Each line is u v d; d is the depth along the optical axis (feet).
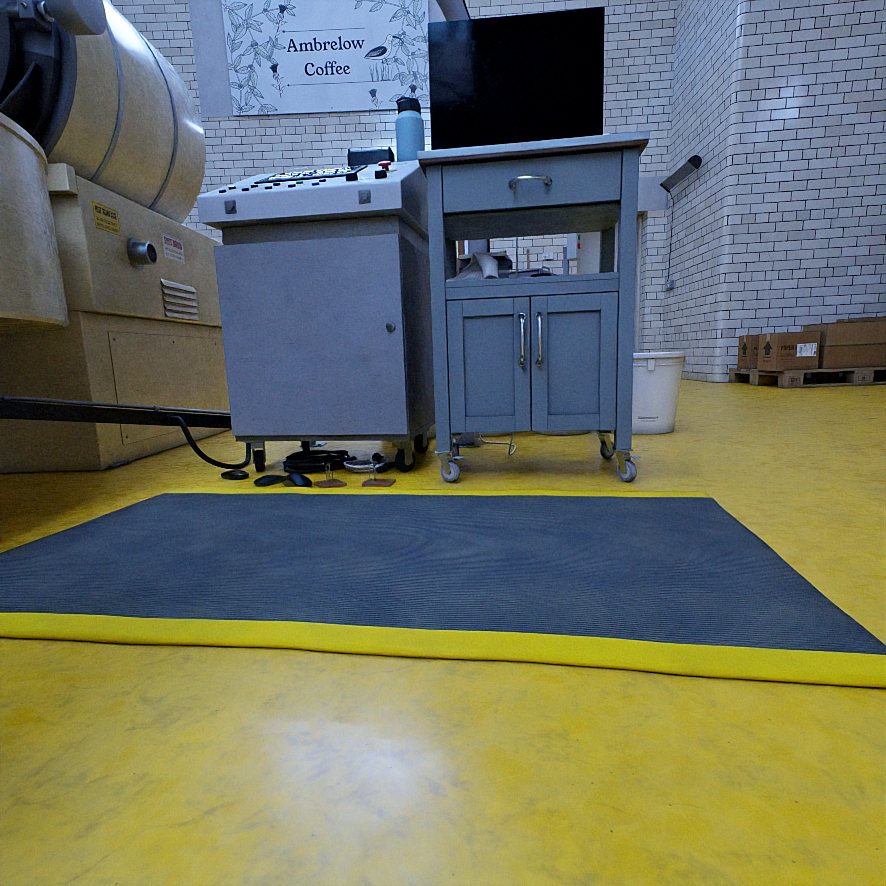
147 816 1.627
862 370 15.377
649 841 1.484
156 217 7.949
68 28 5.516
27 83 5.888
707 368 19.528
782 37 17.240
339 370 5.859
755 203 17.962
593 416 5.308
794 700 2.042
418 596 2.918
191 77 22.909
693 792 1.638
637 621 2.583
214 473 6.478
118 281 7.027
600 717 1.966
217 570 3.393
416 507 4.625
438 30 5.789
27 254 4.524
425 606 2.800
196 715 2.062
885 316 17.259
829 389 14.671
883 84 17.347
